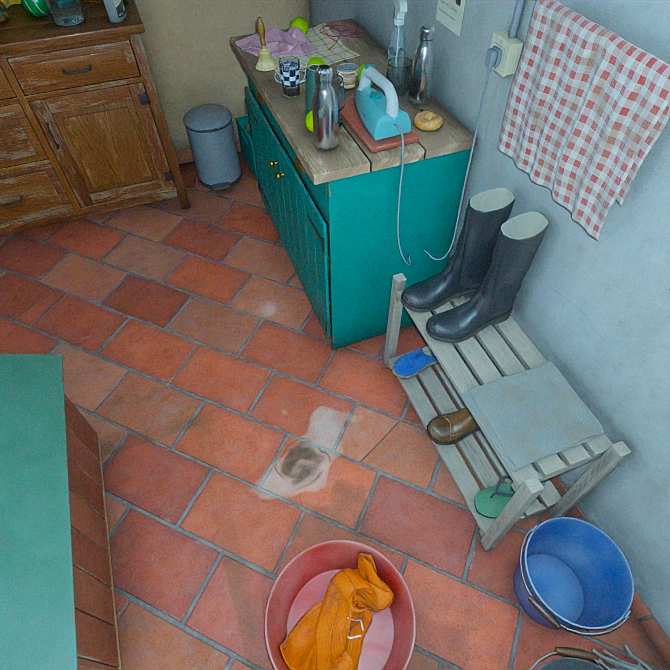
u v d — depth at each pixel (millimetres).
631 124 953
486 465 1700
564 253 1320
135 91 2173
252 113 2140
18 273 2397
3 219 2373
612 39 941
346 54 1886
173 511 1681
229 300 2275
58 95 2079
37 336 2153
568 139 1091
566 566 1562
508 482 1663
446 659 1415
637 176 1046
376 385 1986
